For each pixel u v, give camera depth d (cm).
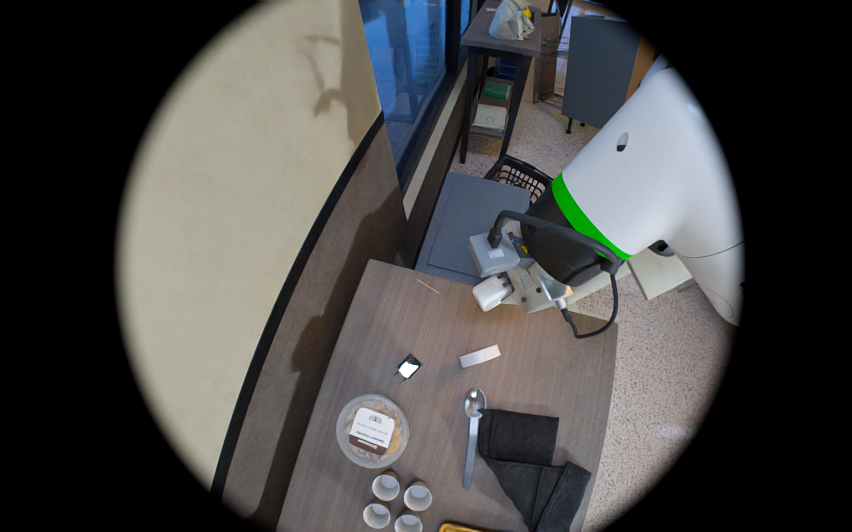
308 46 26.1
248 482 32.7
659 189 12.9
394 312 49.6
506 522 33.6
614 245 17.0
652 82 11.8
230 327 27.5
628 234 15.9
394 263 95.7
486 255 20.7
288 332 40.0
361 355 46.5
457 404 42.5
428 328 48.1
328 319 53.9
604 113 139.7
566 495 33.4
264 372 35.2
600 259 18.7
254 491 34.3
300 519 34.2
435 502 35.8
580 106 152.0
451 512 34.9
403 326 48.4
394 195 75.9
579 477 34.5
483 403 41.8
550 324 47.3
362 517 34.7
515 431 39.4
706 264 13.6
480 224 75.2
